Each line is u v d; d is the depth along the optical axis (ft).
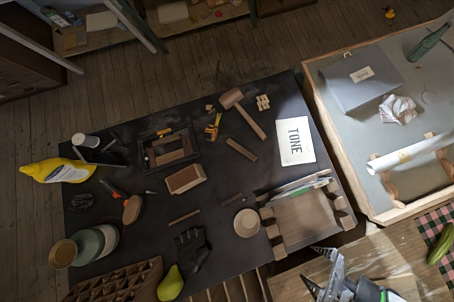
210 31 6.496
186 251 2.051
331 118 2.603
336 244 2.388
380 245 2.205
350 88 2.586
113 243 2.094
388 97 2.614
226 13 5.890
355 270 2.135
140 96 5.834
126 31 5.575
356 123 2.589
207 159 2.431
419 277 2.127
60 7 5.689
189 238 2.108
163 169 2.391
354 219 2.273
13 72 4.816
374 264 2.153
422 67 2.834
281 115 2.602
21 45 4.908
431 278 2.126
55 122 5.578
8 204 4.982
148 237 2.189
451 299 2.077
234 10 5.925
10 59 4.556
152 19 5.788
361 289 1.421
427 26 3.016
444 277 2.128
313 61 2.832
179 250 2.067
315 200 2.279
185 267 2.008
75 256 1.746
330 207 2.234
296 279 2.104
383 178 2.332
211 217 2.255
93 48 5.434
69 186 2.321
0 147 5.364
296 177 2.390
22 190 5.078
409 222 2.274
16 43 4.809
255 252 2.166
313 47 6.392
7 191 5.064
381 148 2.504
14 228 4.838
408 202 2.319
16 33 4.447
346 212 2.292
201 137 2.505
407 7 6.901
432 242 2.219
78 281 2.068
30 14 5.435
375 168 2.188
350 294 1.357
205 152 2.454
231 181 2.365
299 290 2.077
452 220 2.284
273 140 2.509
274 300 2.050
